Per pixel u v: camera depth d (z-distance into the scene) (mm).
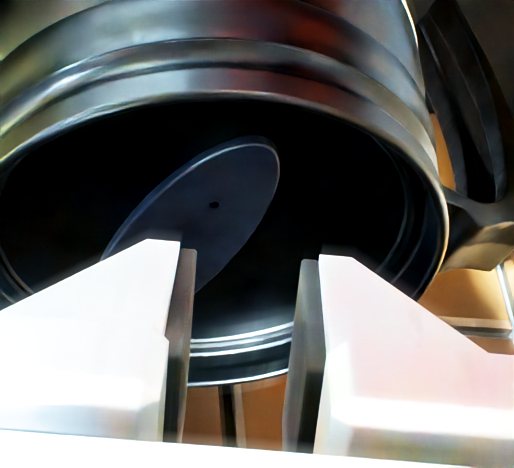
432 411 88
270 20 167
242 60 164
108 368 88
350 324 108
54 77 166
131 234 191
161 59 163
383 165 186
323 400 96
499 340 364
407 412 88
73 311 105
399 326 109
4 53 179
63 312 104
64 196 184
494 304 371
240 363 227
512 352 363
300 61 167
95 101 159
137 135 174
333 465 80
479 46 261
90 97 160
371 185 190
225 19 165
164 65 162
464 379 92
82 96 160
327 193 190
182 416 123
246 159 178
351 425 87
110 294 109
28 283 203
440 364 94
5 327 92
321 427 96
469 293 371
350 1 181
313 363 105
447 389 91
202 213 188
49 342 91
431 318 112
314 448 100
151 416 88
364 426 87
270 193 186
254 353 227
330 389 91
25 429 87
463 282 374
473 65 258
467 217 224
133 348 91
